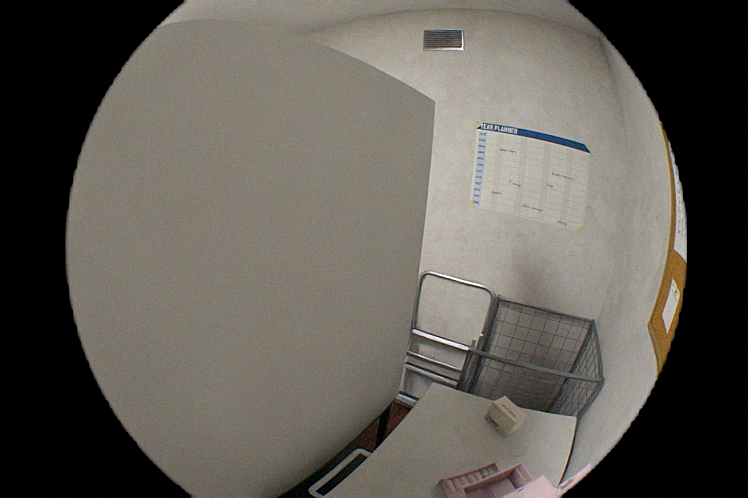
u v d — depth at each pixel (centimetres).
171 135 23.0
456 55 122.1
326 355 57.6
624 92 62.8
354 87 46.5
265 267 40.1
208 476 29.5
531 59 100.9
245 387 39.6
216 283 33.2
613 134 86.8
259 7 107.4
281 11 120.9
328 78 40.7
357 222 57.1
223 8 91.3
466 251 144.3
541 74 101.0
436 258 154.0
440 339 150.9
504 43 105.6
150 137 20.5
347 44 154.0
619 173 90.4
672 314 25.1
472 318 148.7
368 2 117.8
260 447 43.4
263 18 126.2
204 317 32.1
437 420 76.9
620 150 86.6
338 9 127.6
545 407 129.1
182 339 29.0
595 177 99.6
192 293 30.1
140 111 17.8
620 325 71.7
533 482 31.7
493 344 144.2
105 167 15.7
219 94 26.6
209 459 31.2
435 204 148.4
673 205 31.8
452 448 64.7
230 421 36.7
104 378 14.6
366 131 52.7
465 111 128.8
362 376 73.8
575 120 98.4
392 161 62.9
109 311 18.5
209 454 31.5
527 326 132.1
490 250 137.3
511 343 138.3
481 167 131.3
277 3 107.6
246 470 39.5
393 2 116.1
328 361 58.7
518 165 121.1
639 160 65.3
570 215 111.3
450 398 87.1
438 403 84.8
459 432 71.1
